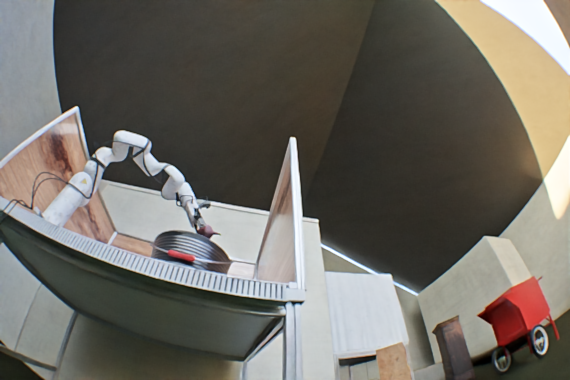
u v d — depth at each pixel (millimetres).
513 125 2785
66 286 681
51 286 799
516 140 2864
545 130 2270
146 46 2266
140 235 1935
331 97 4471
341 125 4973
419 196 4799
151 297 527
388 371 1412
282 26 2968
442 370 2806
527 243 2831
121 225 1944
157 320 721
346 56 3877
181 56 2634
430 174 4408
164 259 634
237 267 1867
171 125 3298
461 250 4743
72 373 724
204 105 3362
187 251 667
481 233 4220
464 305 3233
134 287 409
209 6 2288
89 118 2428
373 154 4929
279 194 1311
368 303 2164
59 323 961
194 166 4071
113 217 1982
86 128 2486
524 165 2928
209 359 1269
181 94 3039
